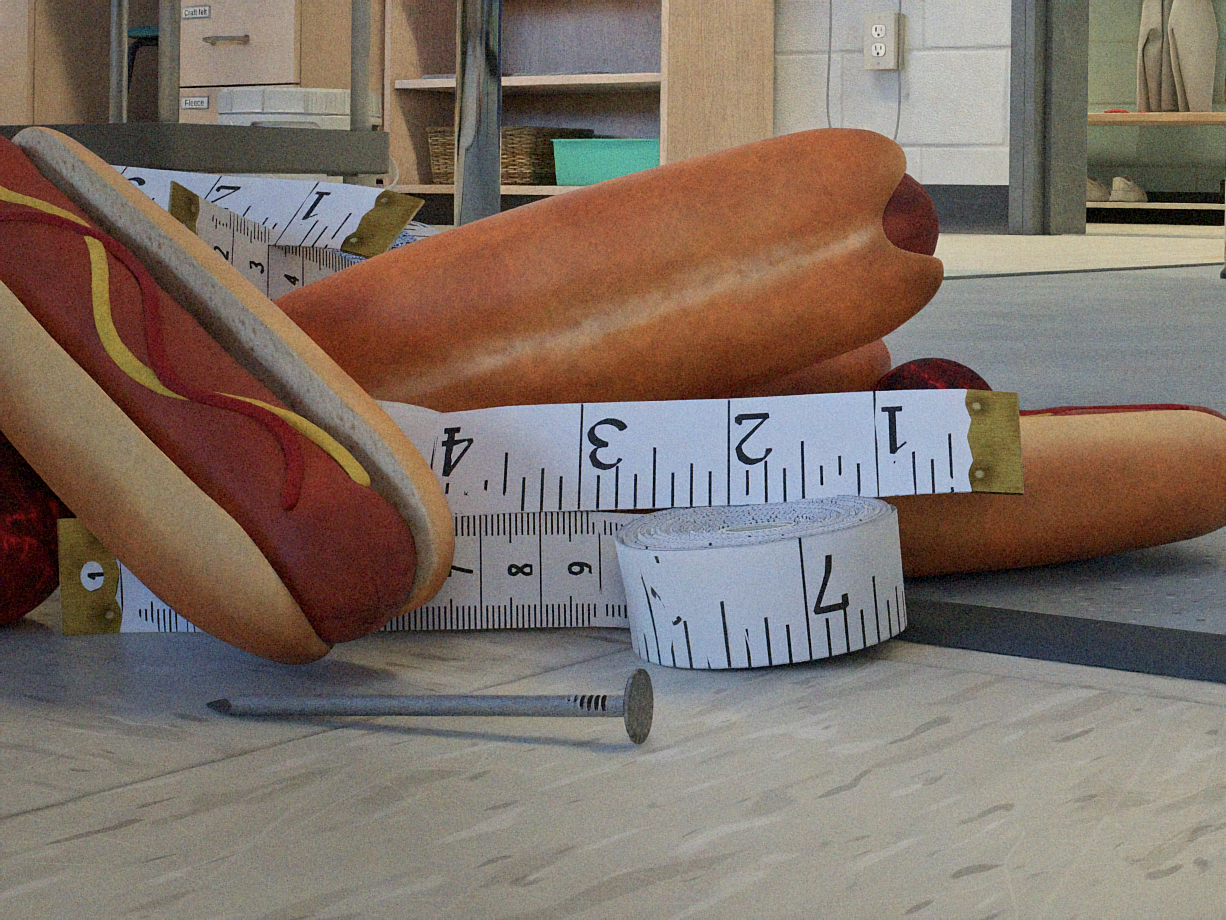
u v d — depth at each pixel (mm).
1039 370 887
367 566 294
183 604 293
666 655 318
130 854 218
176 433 306
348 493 298
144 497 295
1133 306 1429
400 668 312
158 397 310
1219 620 363
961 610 357
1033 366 907
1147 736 282
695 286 369
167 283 343
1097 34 6474
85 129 2374
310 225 416
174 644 322
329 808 238
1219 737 282
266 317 328
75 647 317
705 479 347
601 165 4183
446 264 370
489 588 340
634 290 367
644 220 368
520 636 337
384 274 373
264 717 279
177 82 2349
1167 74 6275
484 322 367
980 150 4123
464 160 1058
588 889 214
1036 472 390
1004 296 1546
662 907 209
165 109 2340
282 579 290
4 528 316
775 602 314
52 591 331
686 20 4059
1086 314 1322
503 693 298
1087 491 395
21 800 235
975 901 214
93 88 4776
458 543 339
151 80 4926
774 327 371
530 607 341
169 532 291
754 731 281
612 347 369
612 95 4512
